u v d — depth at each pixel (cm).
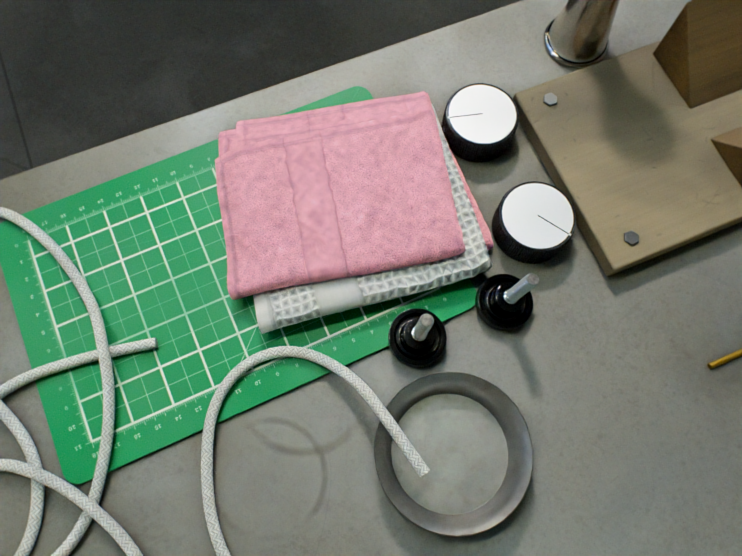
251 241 38.9
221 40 154.4
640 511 36.5
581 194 41.0
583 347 39.5
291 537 35.9
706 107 43.2
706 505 36.6
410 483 36.6
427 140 40.6
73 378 38.3
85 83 150.3
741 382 38.9
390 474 35.8
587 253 41.4
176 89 150.0
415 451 34.8
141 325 39.4
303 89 45.2
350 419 38.0
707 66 42.1
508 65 45.9
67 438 37.2
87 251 40.9
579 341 39.6
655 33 46.9
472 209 40.2
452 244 38.3
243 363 38.0
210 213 41.8
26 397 38.2
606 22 42.6
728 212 40.7
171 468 37.0
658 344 39.6
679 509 36.5
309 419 38.0
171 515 36.2
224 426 37.8
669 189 41.2
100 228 41.4
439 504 36.2
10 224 41.4
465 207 40.1
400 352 38.3
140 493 36.6
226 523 36.1
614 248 39.9
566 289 40.6
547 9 47.5
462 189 40.5
